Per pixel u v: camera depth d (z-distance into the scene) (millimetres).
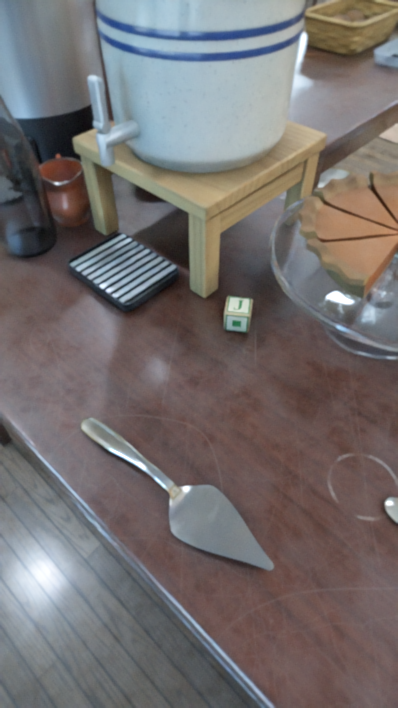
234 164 577
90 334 608
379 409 531
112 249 699
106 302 648
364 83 1233
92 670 1030
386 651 377
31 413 528
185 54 468
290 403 537
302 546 431
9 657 1045
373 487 469
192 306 643
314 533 439
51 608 1110
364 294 487
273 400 539
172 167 580
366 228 522
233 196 562
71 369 570
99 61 774
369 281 475
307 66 1317
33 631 1079
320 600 402
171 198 567
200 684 1013
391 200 562
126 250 698
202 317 629
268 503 458
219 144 544
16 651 1053
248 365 574
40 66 691
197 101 504
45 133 762
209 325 619
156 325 619
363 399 540
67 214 735
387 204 557
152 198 825
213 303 647
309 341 600
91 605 1114
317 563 422
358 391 548
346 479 475
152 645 1061
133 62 496
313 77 1261
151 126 540
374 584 410
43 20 654
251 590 407
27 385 554
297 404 536
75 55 711
